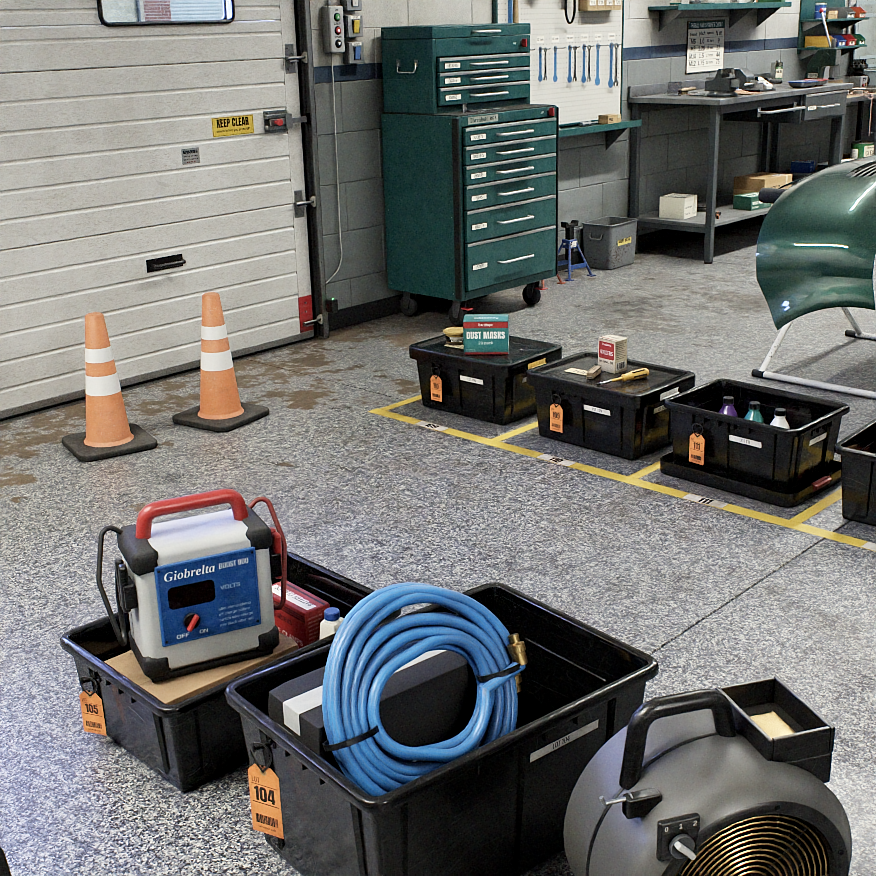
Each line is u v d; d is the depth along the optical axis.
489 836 1.933
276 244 5.230
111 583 3.138
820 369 4.822
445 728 2.098
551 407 4.023
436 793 1.814
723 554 3.207
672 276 6.588
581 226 6.887
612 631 2.824
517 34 5.637
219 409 4.347
